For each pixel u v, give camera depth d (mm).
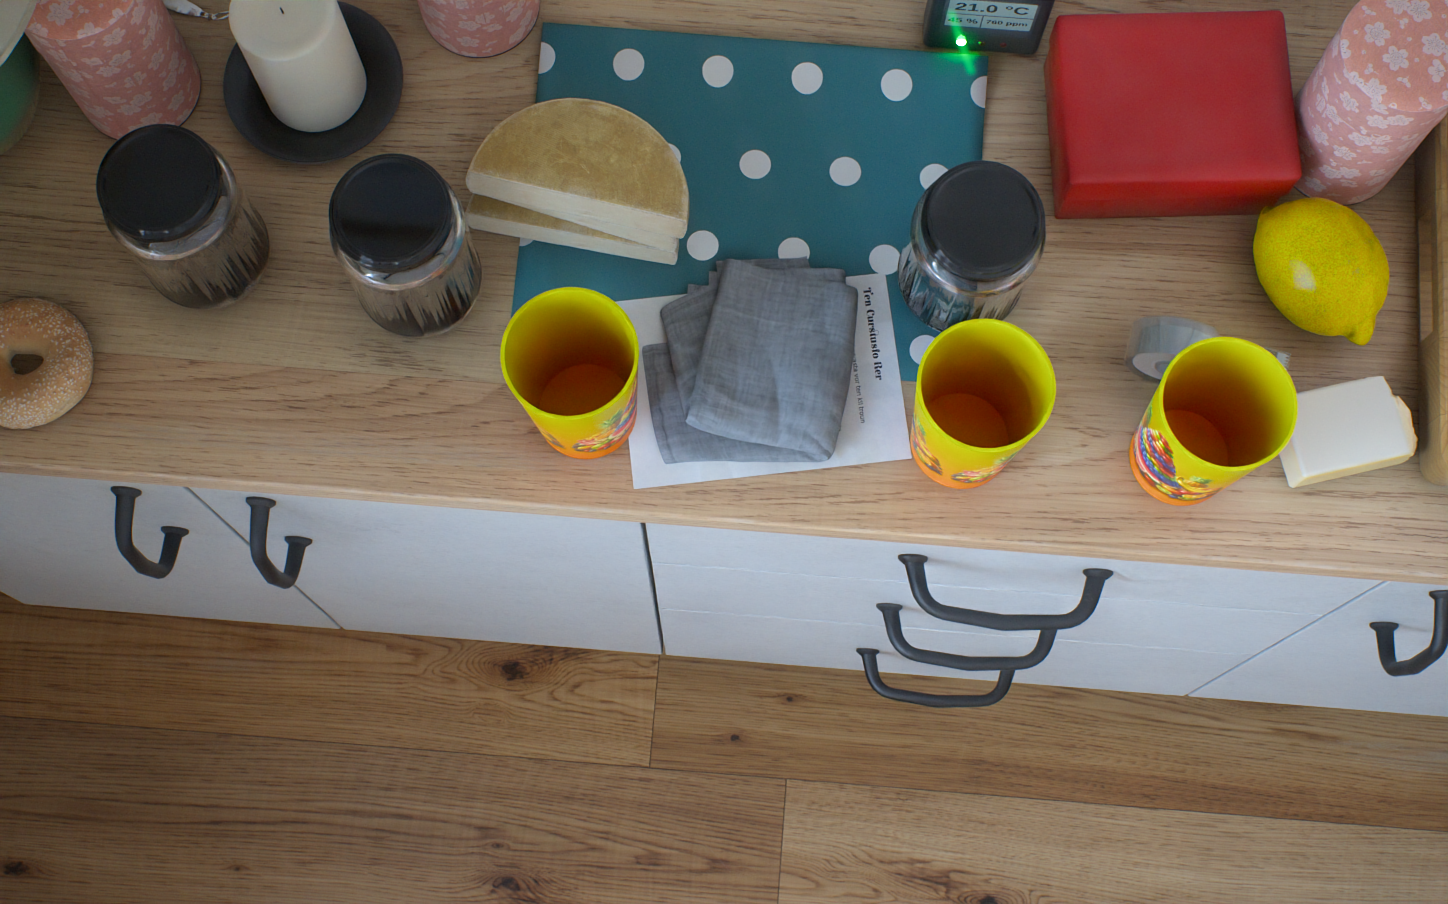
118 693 2023
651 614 1688
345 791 1998
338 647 2037
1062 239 1310
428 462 1266
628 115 1240
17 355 1284
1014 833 1991
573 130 1231
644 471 1265
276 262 1302
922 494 1263
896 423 1274
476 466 1266
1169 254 1308
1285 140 1255
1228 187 1259
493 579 1587
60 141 1324
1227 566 1269
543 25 1337
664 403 1274
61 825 1987
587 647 1897
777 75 1332
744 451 1261
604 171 1224
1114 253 1307
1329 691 1800
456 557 1509
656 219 1226
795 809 1996
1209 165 1250
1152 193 1266
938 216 1167
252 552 1362
